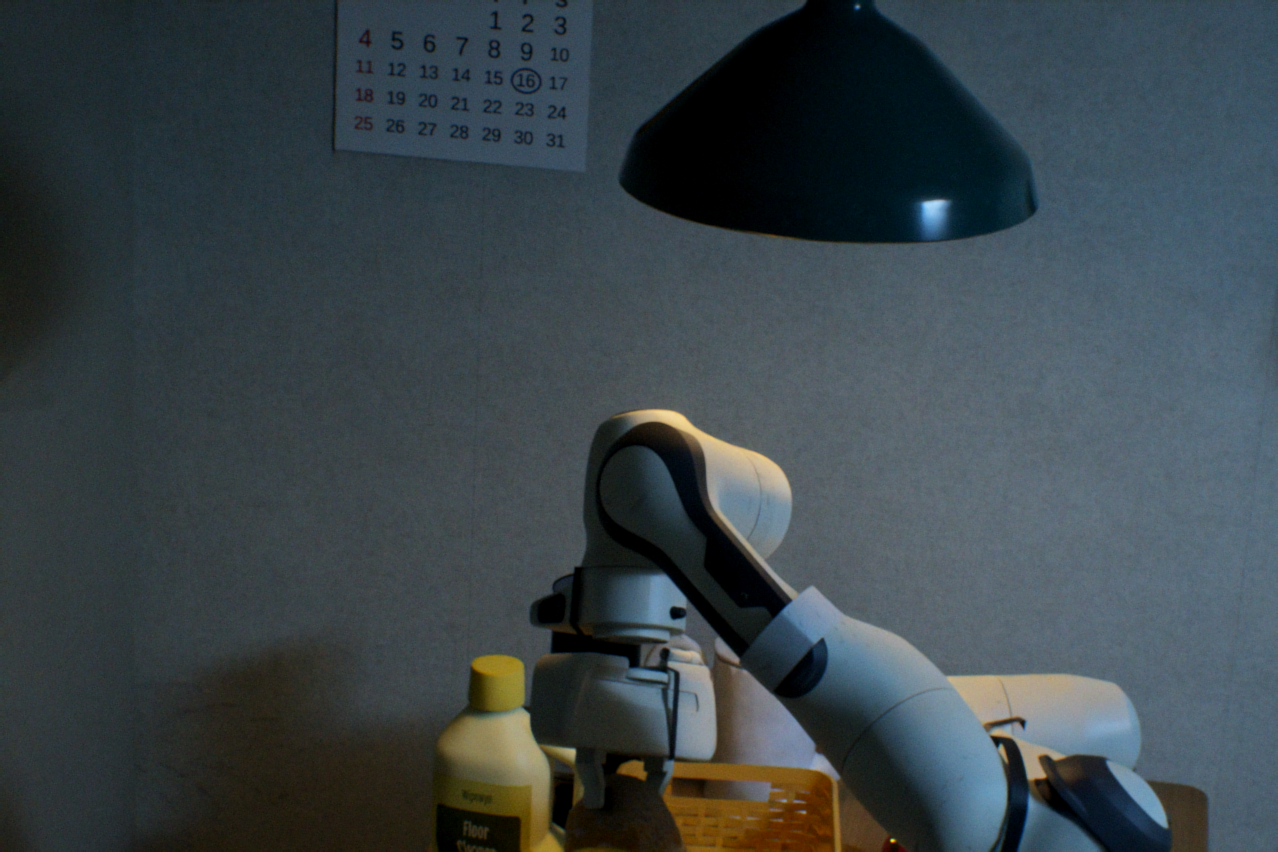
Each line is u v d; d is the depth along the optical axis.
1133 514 3.488
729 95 2.398
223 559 3.713
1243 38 3.302
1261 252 3.369
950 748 2.204
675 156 2.387
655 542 2.300
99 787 3.694
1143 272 3.400
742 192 2.338
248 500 3.683
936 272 3.443
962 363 3.470
